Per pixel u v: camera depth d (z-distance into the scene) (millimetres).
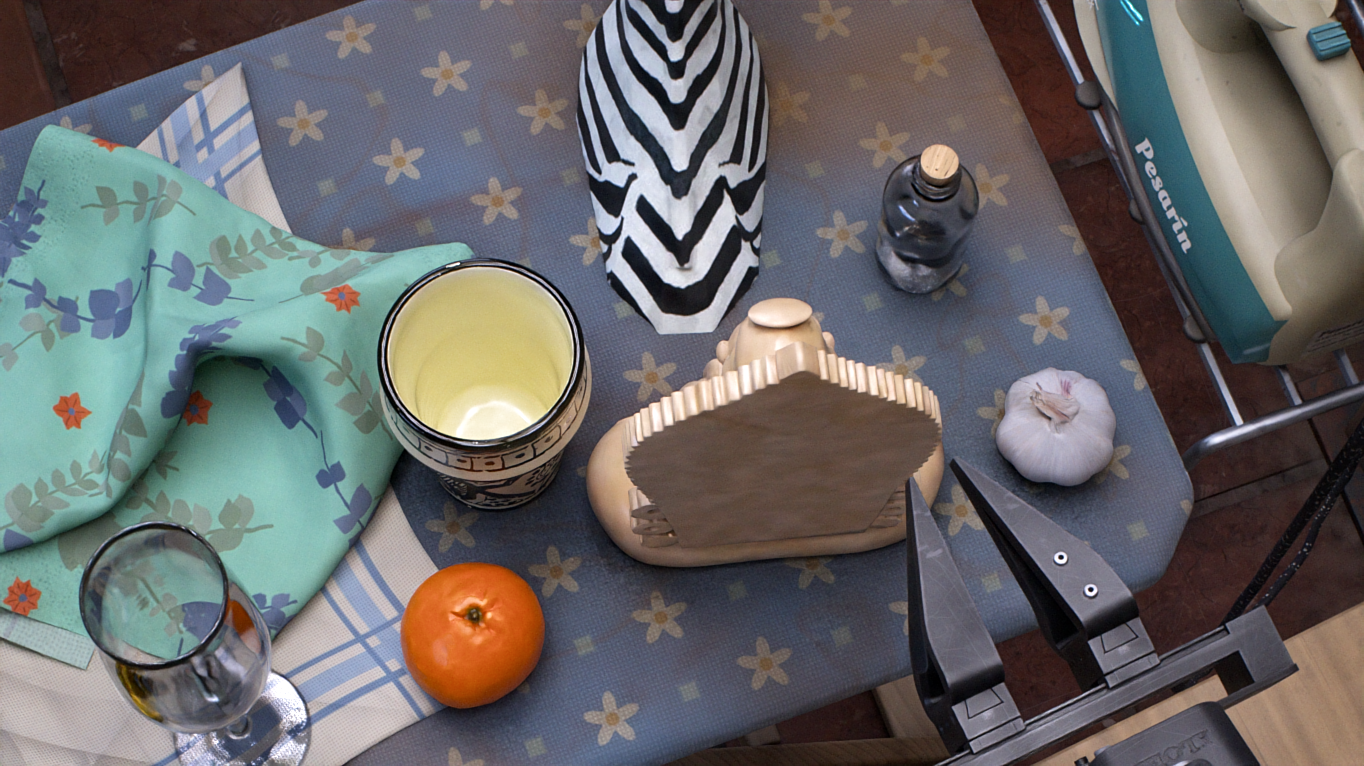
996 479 1194
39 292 1199
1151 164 1186
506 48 1239
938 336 1208
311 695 1176
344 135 1231
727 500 1088
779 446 1030
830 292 1213
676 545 1157
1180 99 1168
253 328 1135
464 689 1137
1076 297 1212
